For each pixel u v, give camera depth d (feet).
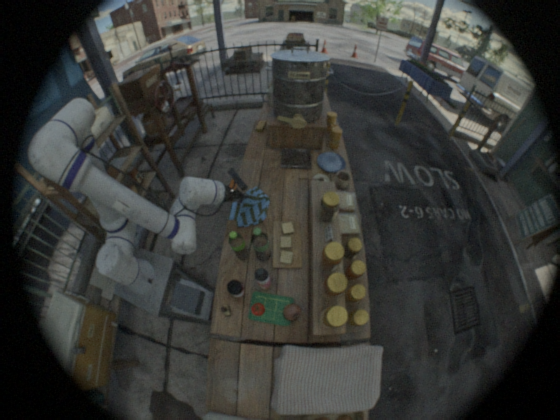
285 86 3.231
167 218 1.984
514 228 6.218
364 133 9.620
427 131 10.502
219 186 2.536
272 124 3.876
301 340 2.306
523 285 4.444
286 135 4.114
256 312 2.398
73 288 4.189
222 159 8.328
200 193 2.277
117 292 2.512
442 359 3.683
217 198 2.523
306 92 3.279
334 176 3.955
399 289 5.228
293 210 3.496
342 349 1.936
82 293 4.376
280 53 3.011
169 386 3.395
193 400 3.265
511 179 8.210
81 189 1.098
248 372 2.013
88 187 1.138
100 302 3.421
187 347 4.206
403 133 9.982
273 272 2.879
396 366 3.847
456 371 3.325
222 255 3.011
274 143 4.307
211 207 6.921
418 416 2.750
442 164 8.642
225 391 1.811
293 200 3.615
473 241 5.988
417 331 4.381
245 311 2.532
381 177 7.830
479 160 8.743
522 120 6.431
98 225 3.281
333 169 4.043
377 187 7.509
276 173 3.980
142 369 3.530
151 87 4.822
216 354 2.132
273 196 3.660
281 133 4.074
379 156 8.597
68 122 0.903
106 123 3.428
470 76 12.538
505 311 4.049
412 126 10.620
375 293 5.222
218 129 9.714
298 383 1.727
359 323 2.086
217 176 7.766
